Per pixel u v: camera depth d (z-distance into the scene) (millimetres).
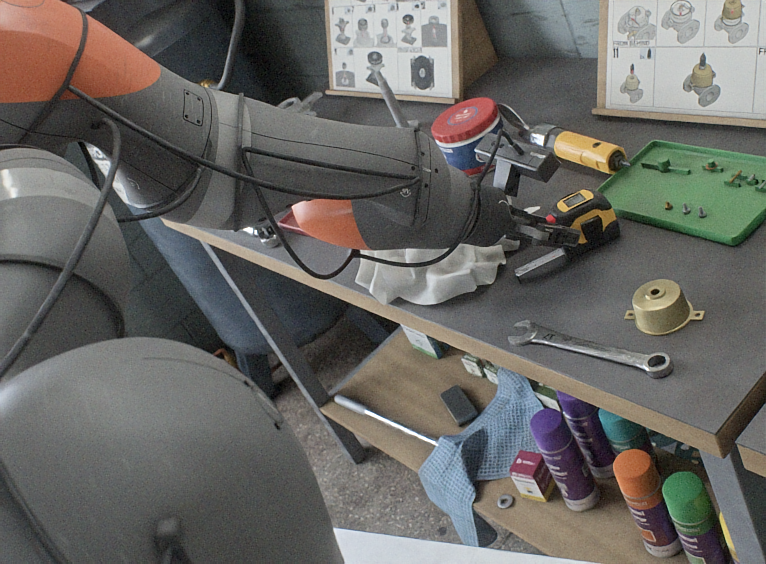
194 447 424
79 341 569
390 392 2131
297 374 2151
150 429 418
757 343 880
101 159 2266
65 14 711
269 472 451
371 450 2343
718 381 864
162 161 772
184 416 430
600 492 1628
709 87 1211
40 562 396
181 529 409
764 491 954
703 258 1016
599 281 1066
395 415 2056
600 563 1512
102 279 582
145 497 408
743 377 854
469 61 1699
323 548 490
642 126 1306
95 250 578
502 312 1103
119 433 414
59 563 385
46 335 543
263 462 449
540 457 1652
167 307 2915
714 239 1025
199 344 3013
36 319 468
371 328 2664
